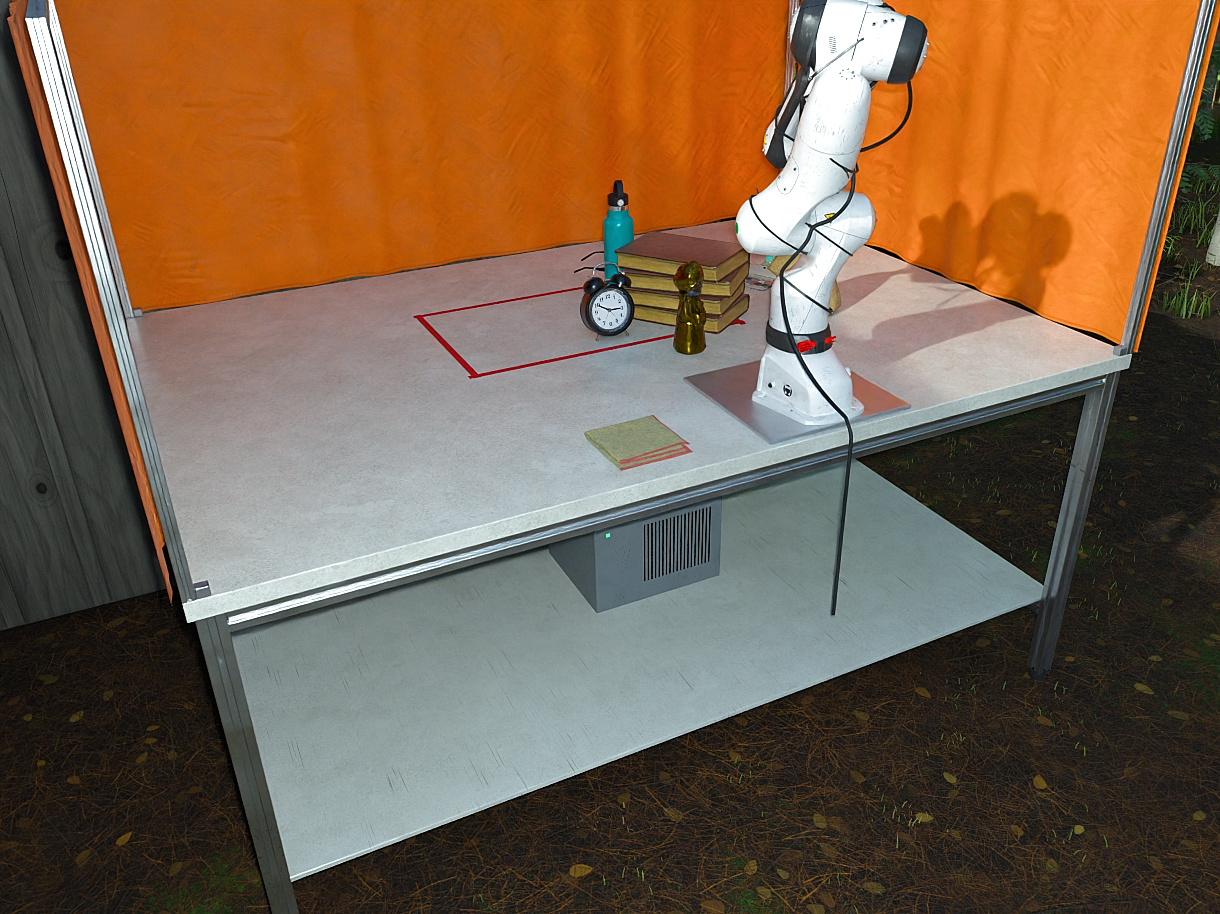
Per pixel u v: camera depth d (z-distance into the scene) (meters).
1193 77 1.899
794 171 1.729
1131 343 2.156
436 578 2.605
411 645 2.371
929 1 2.473
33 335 2.517
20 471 2.638
